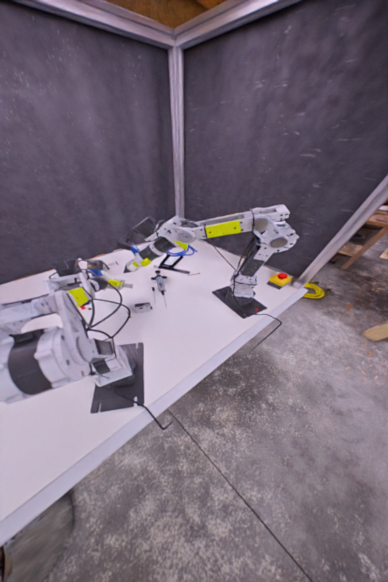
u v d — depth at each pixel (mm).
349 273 2214
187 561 671
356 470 862
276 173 675
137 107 697
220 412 1047
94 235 951
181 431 977
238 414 1040
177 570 656
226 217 466
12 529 299
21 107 536
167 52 646
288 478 840
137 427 409
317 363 1289
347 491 809
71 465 358
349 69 430
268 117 583
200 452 910
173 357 542
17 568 500
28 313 177
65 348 189
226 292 771
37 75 513
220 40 558
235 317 670
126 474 847
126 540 706
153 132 779
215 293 766
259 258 504
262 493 803
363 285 2022
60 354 176
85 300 334
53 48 503
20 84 512
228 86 611
